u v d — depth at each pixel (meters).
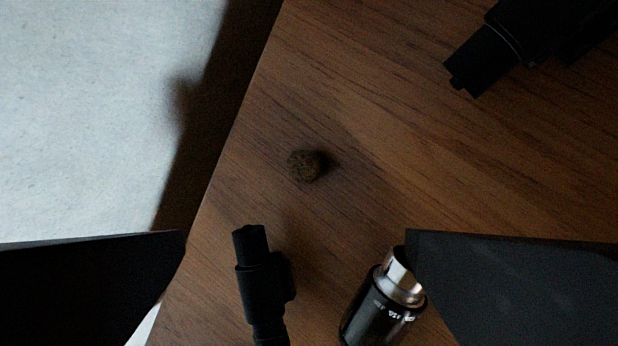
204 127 0.345
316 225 0.250
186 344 0.354
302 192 0.250
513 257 0.071
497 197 0.190
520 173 0.182
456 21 0.183
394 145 0.212
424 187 0.208
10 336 0.058
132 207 0.330
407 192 0.213
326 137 0.233
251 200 0.274
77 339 0.073
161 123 0.294
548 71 0.168
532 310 0.066
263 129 0.256
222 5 0.270
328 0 0.214
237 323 0.310
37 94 0.201
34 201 0.241
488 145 0.187
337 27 0.215
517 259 0.070
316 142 0.237
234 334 0.315
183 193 0.386
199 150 0.361
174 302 0.349
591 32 0.145
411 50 0.197
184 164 0.355
